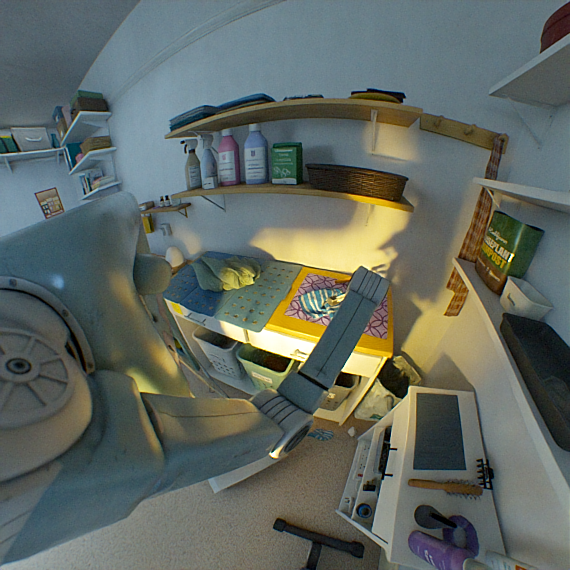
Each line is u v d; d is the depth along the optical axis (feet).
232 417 0.567
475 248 1.884
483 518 0.569
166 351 0.680
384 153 1.982
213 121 1.782
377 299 1.106
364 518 1.355
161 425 0.320
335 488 2.384
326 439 3.281
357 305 1.093
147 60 1.708
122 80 2.068
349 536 1.593
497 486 0.695
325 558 1.349
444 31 0.776
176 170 3.151
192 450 0.327
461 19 0.649
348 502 1.947
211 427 0.449
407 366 3.408
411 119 1.294
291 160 2.064
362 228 2.692
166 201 3.387
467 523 0.559
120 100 2.381
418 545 0.521
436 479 0.927
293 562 1.322
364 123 1.837
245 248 3.639
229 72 1.790
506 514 0.521
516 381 0.642
